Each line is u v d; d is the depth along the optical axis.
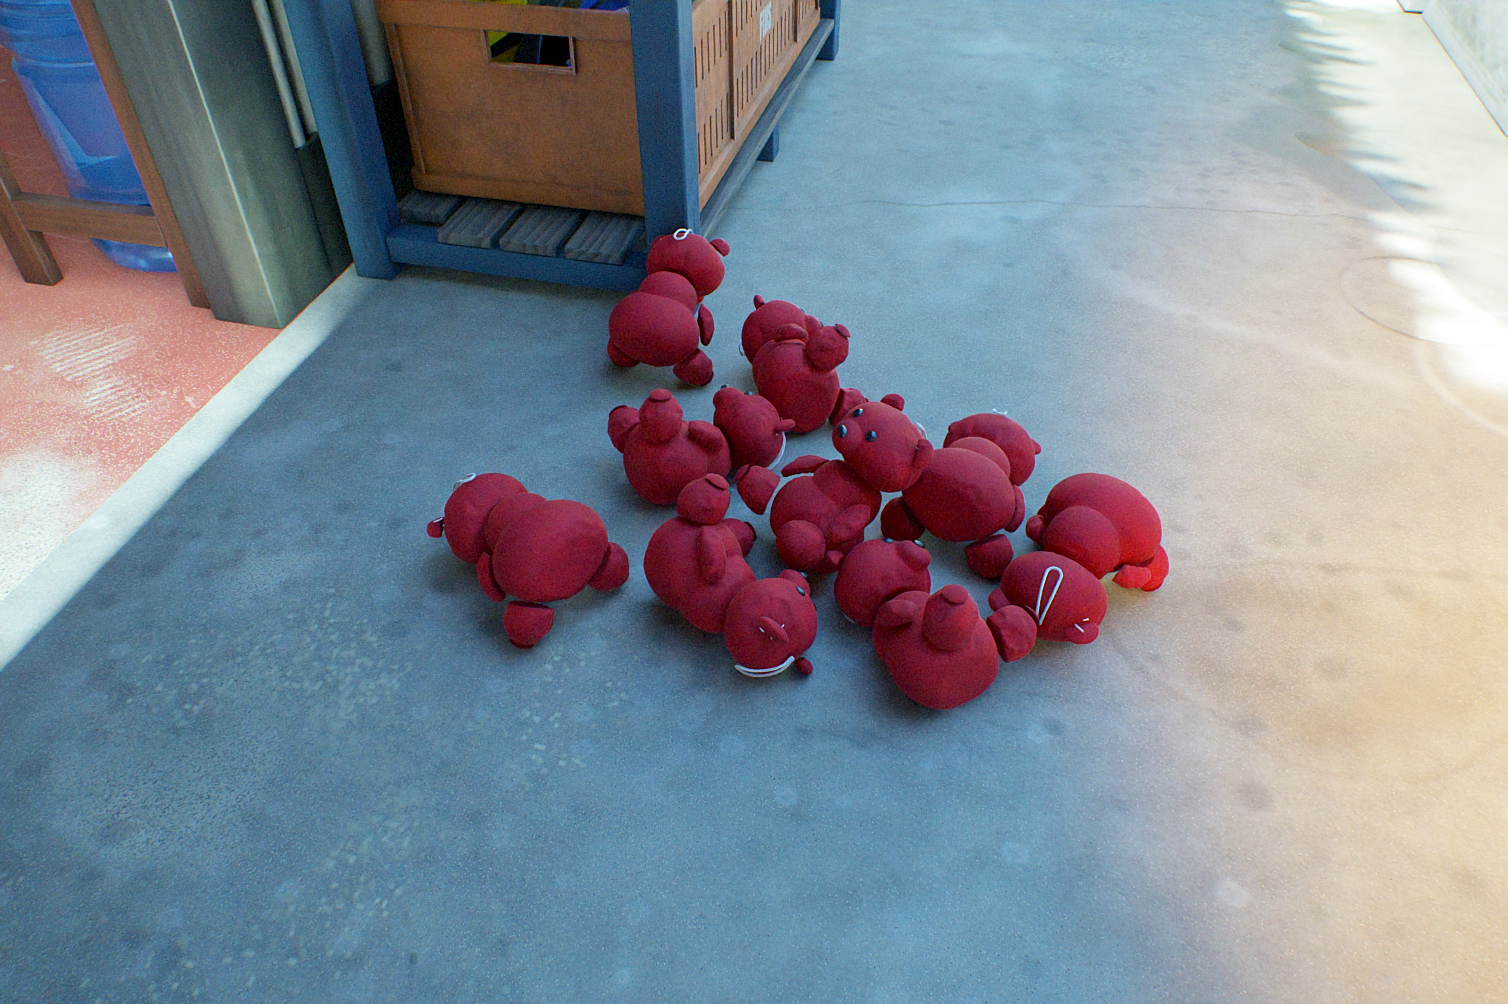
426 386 1.144
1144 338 1.204
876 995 0.657
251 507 1.000
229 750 0.796
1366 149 1.590
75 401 1.129
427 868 0.724
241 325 1.238
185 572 0.937
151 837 0.742
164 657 0.864
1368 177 1.517
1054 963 0.671
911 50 1.908
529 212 1.284
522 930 0.691
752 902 0.704
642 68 1.049
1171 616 0.890
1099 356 1.178
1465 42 1.828
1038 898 0.704
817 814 0.754
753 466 0.928
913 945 0.681
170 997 0.658
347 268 1.335
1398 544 0.952
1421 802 0.754
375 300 1.277
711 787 0.771
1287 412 1.100
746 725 0.812
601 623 0.890
